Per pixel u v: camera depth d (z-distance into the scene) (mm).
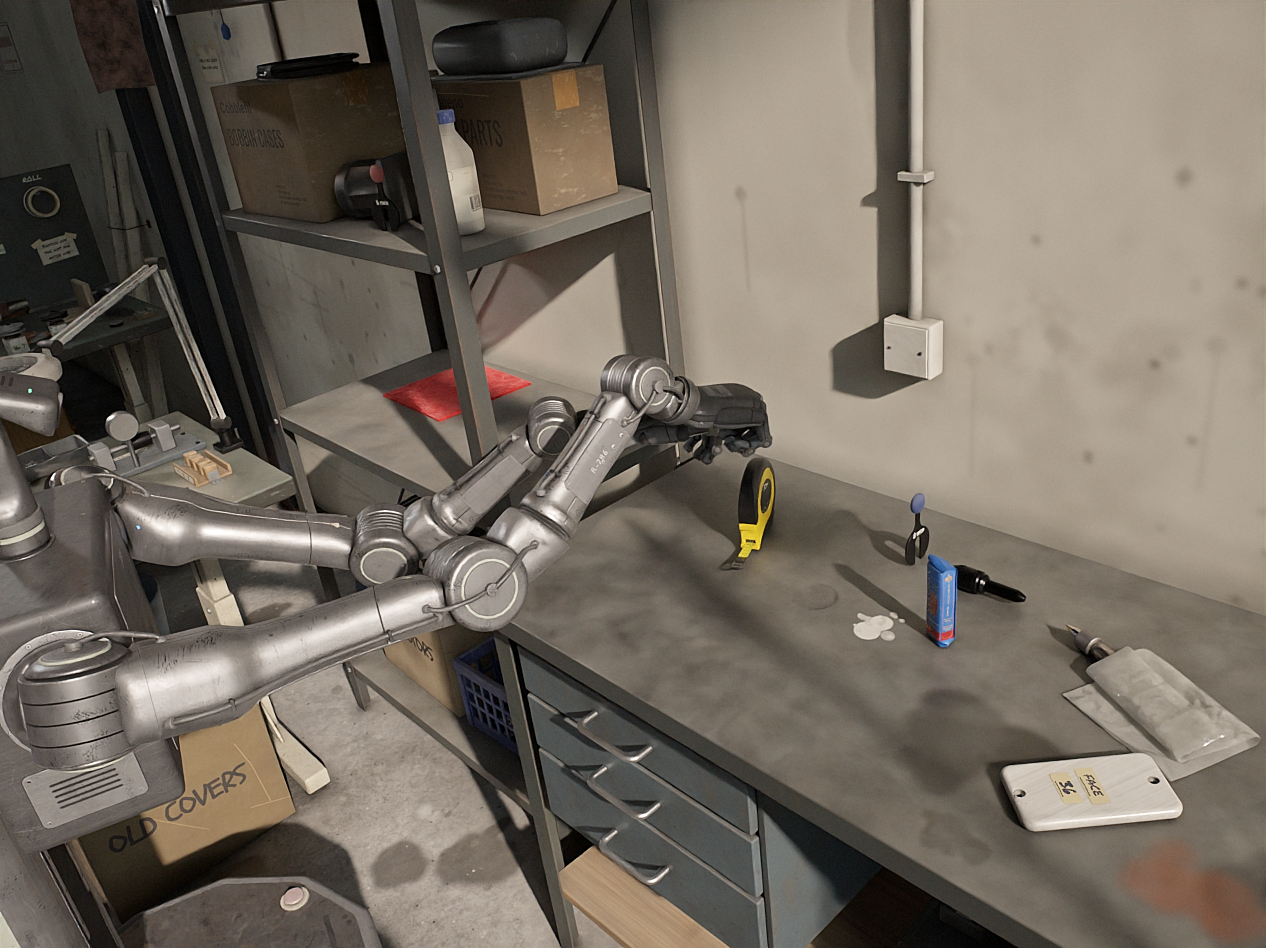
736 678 1271
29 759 1098
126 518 1434
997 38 1247
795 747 1150
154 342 4053
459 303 1510
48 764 977
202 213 3199
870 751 1130
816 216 1554
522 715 1608
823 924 1434
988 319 1406
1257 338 1160
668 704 1242
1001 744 1113
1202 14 1076
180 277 3586
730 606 1412
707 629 1370
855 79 1414
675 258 1817
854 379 1622
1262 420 1190
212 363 3722
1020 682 1201
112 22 1810
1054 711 1150
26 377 1154
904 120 1383
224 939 1670
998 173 1314
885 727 1161
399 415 2140
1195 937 878
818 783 1096
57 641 1054
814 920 1412
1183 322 1214
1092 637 1218
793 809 1108
